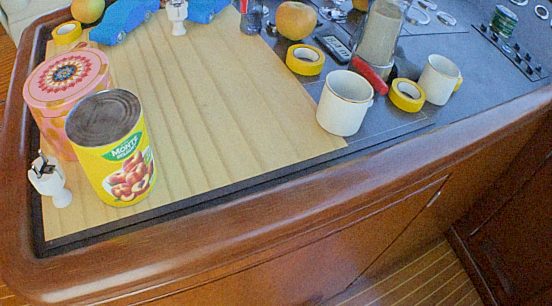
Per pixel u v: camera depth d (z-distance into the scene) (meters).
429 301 1.160
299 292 0.763
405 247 1.002
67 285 0.274
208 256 0.313
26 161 0.368
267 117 0.438
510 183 0.941
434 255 1.286
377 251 0.791
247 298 0.596
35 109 0.313
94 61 0.354
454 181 0.616
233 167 0.388
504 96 0.530
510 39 0.727
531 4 0.710
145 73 0.487
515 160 0.899
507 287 0.989
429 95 0.478
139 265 0.293
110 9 0.527
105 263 0.288
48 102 0.312
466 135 0.413
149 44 0.535
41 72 0.344
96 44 0.539
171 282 0.371
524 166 0.863
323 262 0.610
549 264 0.781
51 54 0.525
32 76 0.340
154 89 0.465
